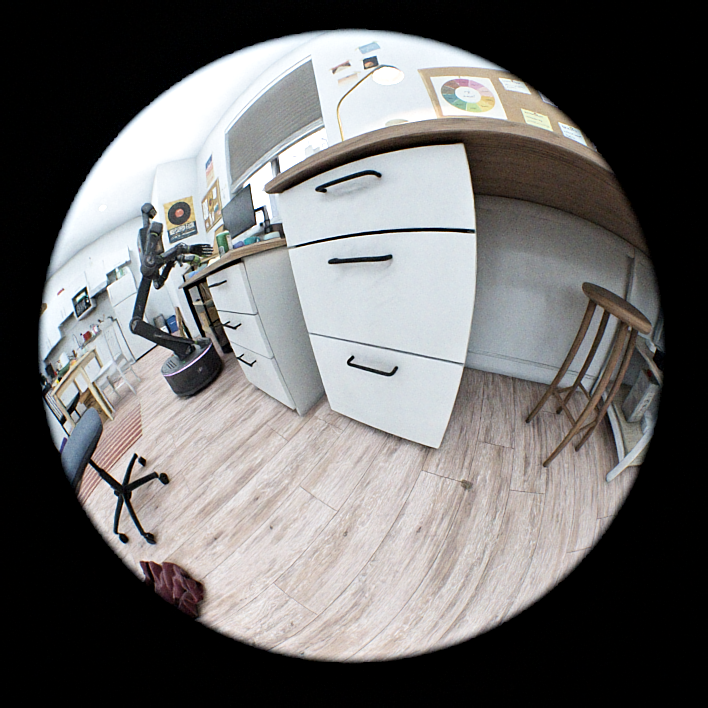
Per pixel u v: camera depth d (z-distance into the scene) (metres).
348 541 0.384
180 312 2.198
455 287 0.302
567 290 0.463
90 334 1.114
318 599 0.198
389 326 0.425
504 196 0.425
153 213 0.611
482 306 0.784
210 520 0.394
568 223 0.297
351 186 0.295
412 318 0.383
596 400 0.215
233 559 0.278
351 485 0.561
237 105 0.567
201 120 0.554
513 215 0.486
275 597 0.183
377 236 0.331
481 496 0.411
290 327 0.725
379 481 0.560
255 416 0.891
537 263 0.520
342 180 0.265
